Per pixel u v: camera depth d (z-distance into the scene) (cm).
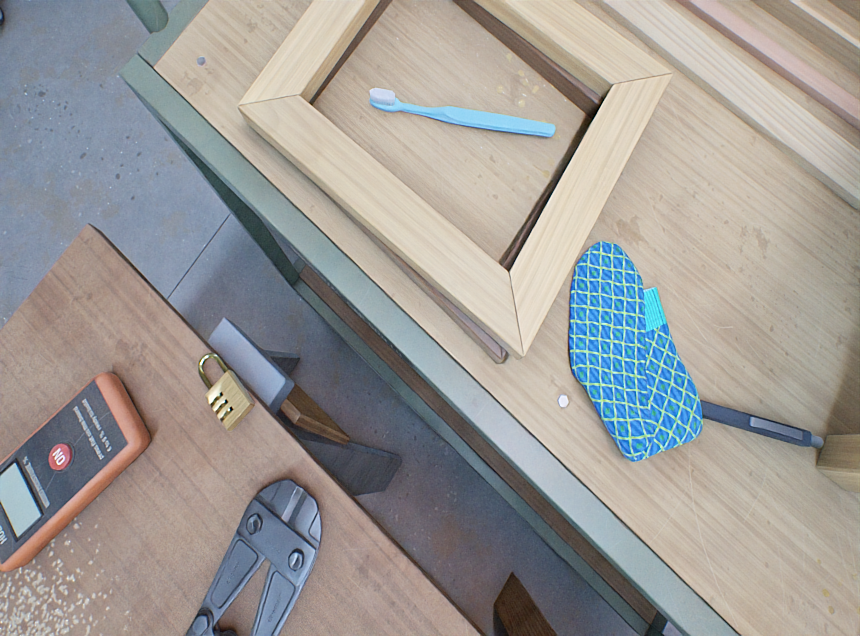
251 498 39.7
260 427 40.8
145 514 39.5
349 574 38.5
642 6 42.3
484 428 36.1
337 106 41.5
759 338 37.3
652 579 33.9
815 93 41.1
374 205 35.6
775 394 36.5
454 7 43.5
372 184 35.9
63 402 41.3
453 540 107.9
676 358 36.4
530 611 91.9
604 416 34.7
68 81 131.9
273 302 119.1
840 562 34.1
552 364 37.0
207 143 40.9
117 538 39.1
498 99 41.6
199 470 40.1
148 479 40.0
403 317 37.8
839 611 33.5
